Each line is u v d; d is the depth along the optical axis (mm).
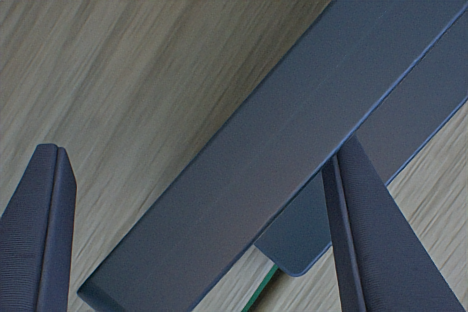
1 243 107
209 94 198
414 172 201
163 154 201
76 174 202
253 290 209
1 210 204
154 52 196
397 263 104
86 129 200
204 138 200
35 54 197
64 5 194
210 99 198
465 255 205
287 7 194
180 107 199
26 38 196
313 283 207
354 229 110
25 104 199
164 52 196
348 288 107
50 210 112
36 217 110
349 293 107
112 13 195
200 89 198
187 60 197
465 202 203
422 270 104
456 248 205
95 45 196
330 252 206
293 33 195
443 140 200
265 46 196
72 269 207
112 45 196
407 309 100
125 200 203
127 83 198
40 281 104
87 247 206
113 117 200
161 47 196
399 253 106
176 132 200
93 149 201
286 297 208
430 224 204
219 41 196
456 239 205
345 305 111
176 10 194
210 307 209
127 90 198
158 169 202
